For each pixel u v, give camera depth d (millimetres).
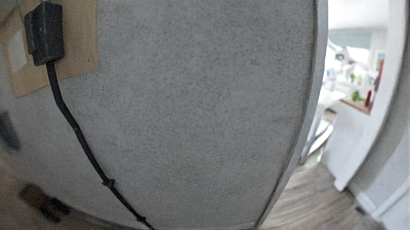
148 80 259
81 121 259
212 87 290
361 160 690
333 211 695
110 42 200
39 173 312
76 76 204
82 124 264
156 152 344
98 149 311
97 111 261
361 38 1595
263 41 259
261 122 348
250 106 323
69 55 163
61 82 192
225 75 282
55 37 111
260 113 336
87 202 468
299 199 892
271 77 298
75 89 217
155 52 236
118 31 195
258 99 318
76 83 212
